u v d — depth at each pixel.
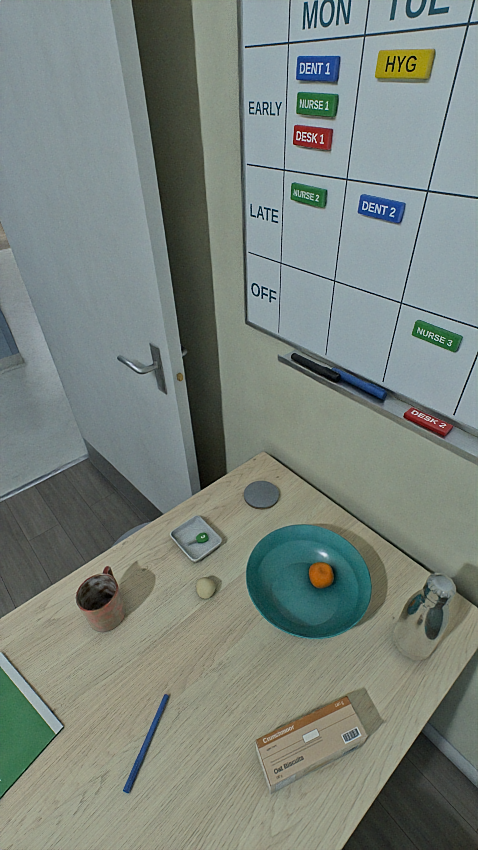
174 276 1.267
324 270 0.815
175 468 1.424
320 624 0.863
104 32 0.711
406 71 0.560
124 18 0.693
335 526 1.058
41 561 1.858
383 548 1.005
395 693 0.774
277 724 0.742
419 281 0.681
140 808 0.665
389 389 0.819
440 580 0.695
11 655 0.845
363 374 0.856
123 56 0.715
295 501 1.123
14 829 0.654
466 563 0.892
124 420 1.573
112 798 0.675
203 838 0.638
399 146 0.616
